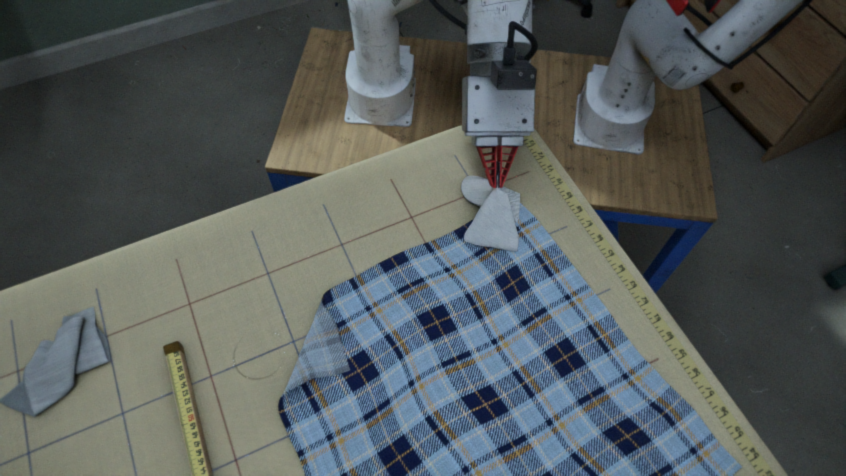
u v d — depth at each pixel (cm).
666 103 117.6
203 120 203.8
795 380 159.6
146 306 73.8
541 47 223.3
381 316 73.3
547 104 117.2
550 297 74.8
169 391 68.5
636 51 95.4
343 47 124.7
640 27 90.8
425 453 65.2
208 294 74.7
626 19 93.9
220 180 191.2
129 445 65.4
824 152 199.1
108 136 199.9
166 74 214.6
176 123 203.1
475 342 71.7
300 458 64.5
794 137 189.2
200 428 65.7
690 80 86.9
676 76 86.9
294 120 114.5
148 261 77.0
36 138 199.2
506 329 72.6
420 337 71.8
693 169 109.4
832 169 195.5
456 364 70.3
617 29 228.7
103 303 73.9
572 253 78.1
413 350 71.1
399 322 72.9
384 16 95.4
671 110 116.6
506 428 66.6
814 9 160.9
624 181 107.9
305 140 112.1
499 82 63.5
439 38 225.3
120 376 69.3
